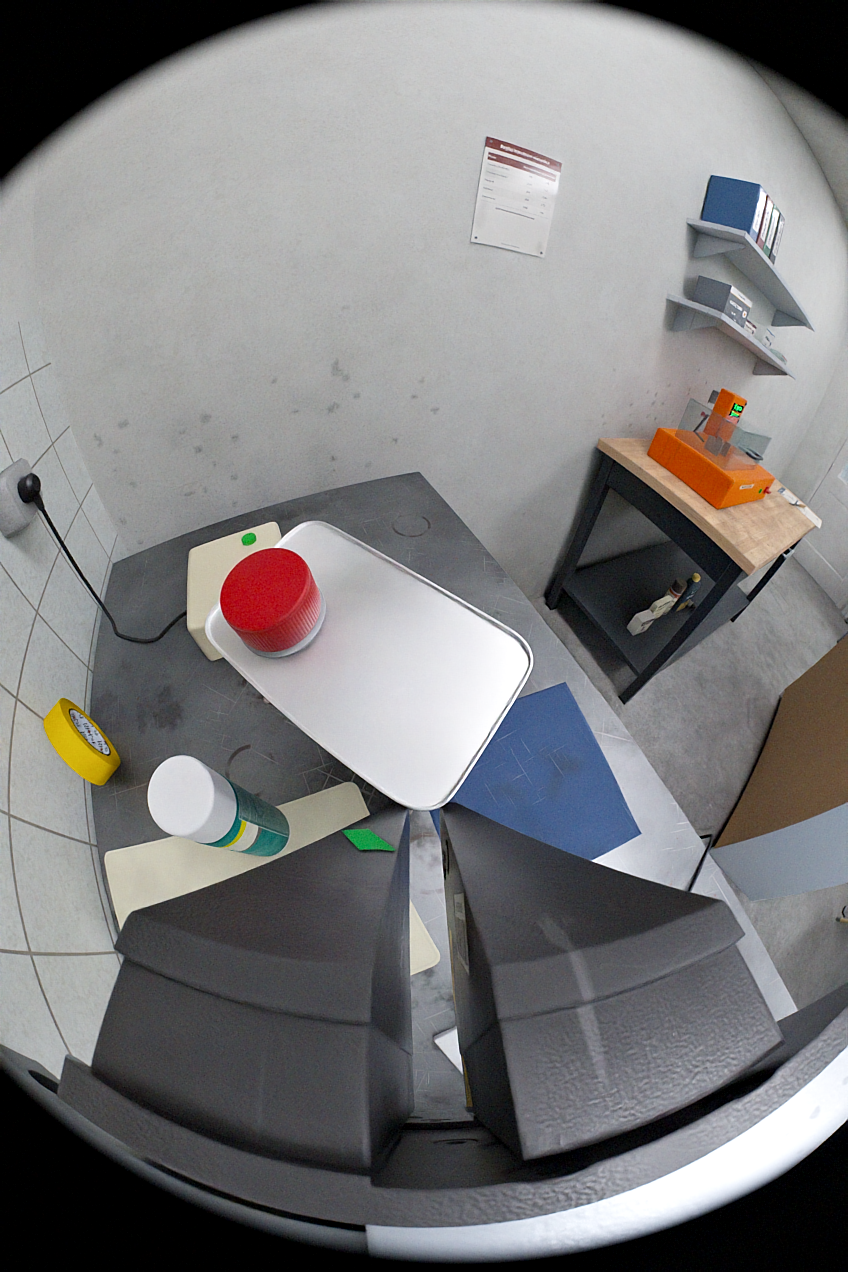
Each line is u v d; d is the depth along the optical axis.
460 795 0.397
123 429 0.466
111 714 0.374
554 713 0.475
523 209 0.454
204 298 0.379
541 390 0.919
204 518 0.732
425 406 0.816
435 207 0.412
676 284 0.718
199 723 0.400
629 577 1.761
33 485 0.232
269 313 0.474
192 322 0.403
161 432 0.527
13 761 0.176
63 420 0.346
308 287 0.469
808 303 0.867
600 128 0.241
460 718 0.108
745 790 1.215
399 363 0.696
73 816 0.248
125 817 0.297
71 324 0.235
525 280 0.623
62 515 0.374
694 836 0.373
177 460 0.593
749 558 0.814
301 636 0.111
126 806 0.306
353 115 0.169
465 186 0.381
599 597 1.638
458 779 0.099
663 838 0.373
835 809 0.585
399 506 0.724
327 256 0.431
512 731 0.454
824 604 2.350
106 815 0.288
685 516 0.996
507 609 0.582
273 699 0.106
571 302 0.708
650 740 1.422
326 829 0.349
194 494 0.674
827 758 0.789
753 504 1.084
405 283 0.544
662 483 0.994
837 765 0.706
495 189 0.398
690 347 0.966
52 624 0.325
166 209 0.186
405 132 0.235
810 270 0.659
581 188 0.415
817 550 2.466
